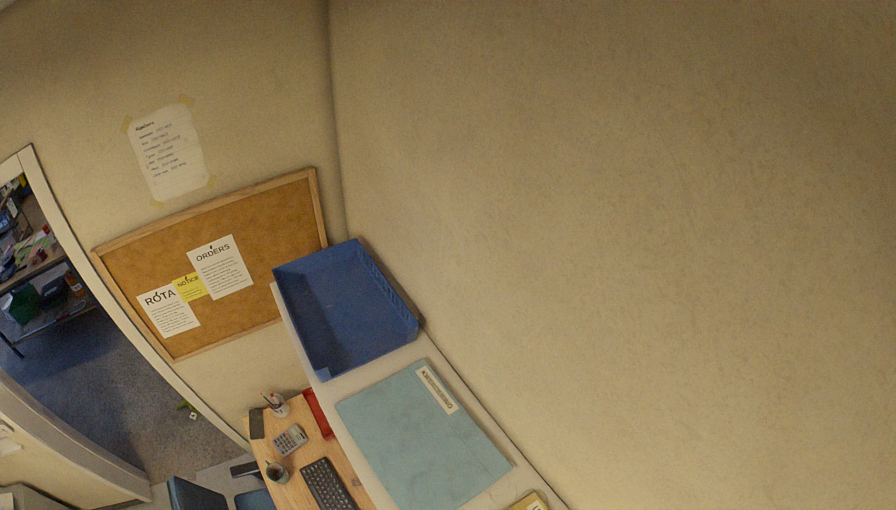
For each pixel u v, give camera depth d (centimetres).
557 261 39.7
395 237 81.5
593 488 45.5
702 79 18.7
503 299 52.2
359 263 101.5
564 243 37.8
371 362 78.6
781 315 17.7
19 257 177.7
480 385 69.5
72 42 39.1
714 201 21.4
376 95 65.0
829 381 13.4
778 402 18.1
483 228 50.5
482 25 35.5
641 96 23.9
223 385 126.4
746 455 21.2
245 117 77.1
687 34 18.0
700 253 23.7
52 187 52.1
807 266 15.1
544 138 35.0
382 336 83.6
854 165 10.0
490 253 51.1
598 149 29.8
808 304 15.4
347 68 72.6
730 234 20.8
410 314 81.8
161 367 101.3
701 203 22.5
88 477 102.5
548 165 35.9
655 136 24.2
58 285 223.7
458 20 38.4
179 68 60.1
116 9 42.2
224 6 57.6
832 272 13.2
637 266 30.1
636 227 28.9
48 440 79.7
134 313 83.4
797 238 15.6
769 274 18.3
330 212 109.7
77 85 45.5
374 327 85.5
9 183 353.5
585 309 38.0
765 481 18.6
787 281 16.9
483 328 60.4
